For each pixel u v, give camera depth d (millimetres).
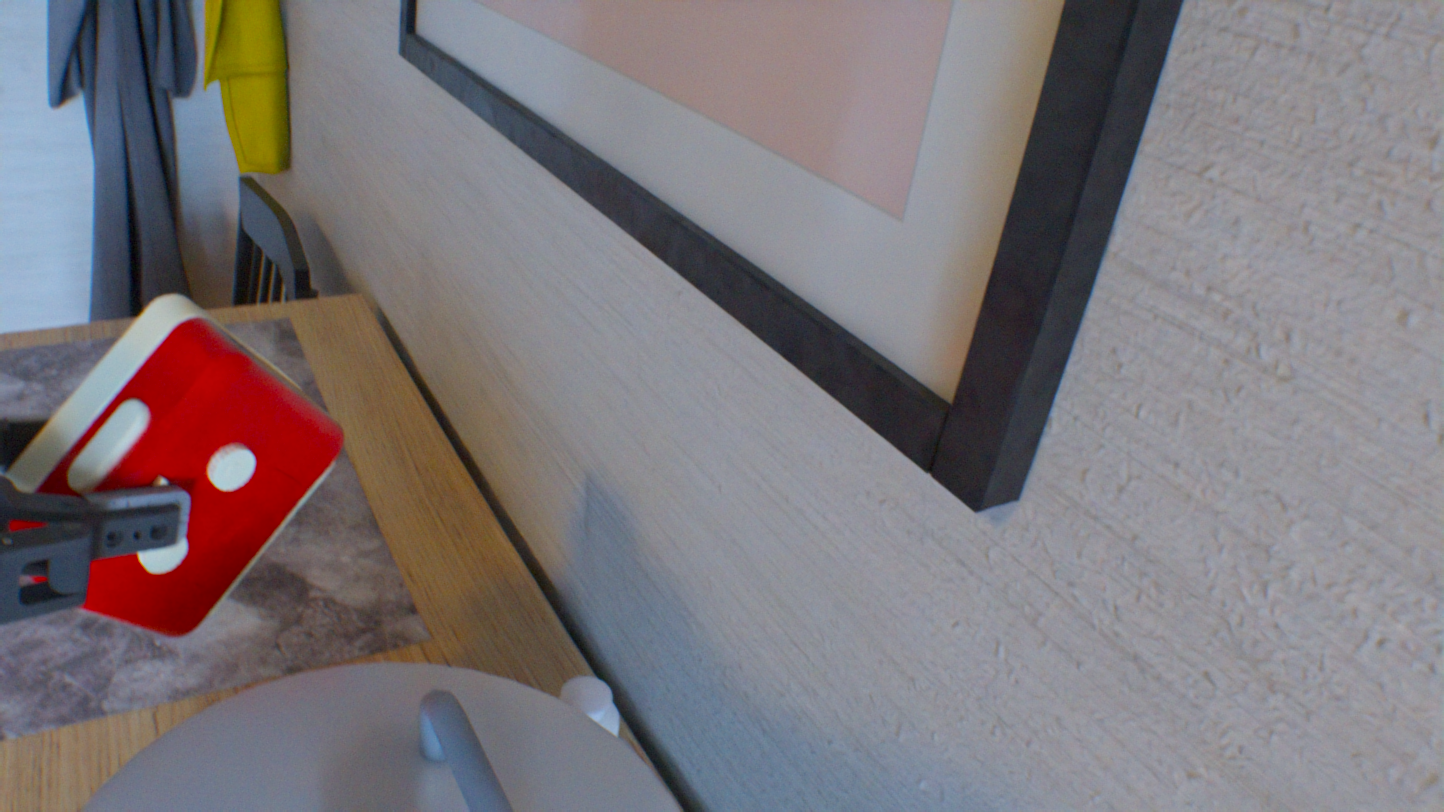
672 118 449
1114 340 281
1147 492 278
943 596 360
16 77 1560
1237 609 257
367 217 1068
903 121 322
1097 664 302
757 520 463
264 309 984
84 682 531
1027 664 328
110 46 1504
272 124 1422
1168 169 257
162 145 1704
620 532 597
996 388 294
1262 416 244
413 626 625
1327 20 213
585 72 519
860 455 391
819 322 367
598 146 518
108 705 521
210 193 1851
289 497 384
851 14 335
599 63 504
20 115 1593
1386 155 207
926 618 370
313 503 719
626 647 615
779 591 455
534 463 709
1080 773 313
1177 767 279
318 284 1398
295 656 583
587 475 628
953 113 303
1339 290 222
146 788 247
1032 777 332
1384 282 212
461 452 866
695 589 525
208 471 341
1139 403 277
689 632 538
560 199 605
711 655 520
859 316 357
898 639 386
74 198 1712
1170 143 255
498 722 291
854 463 394
